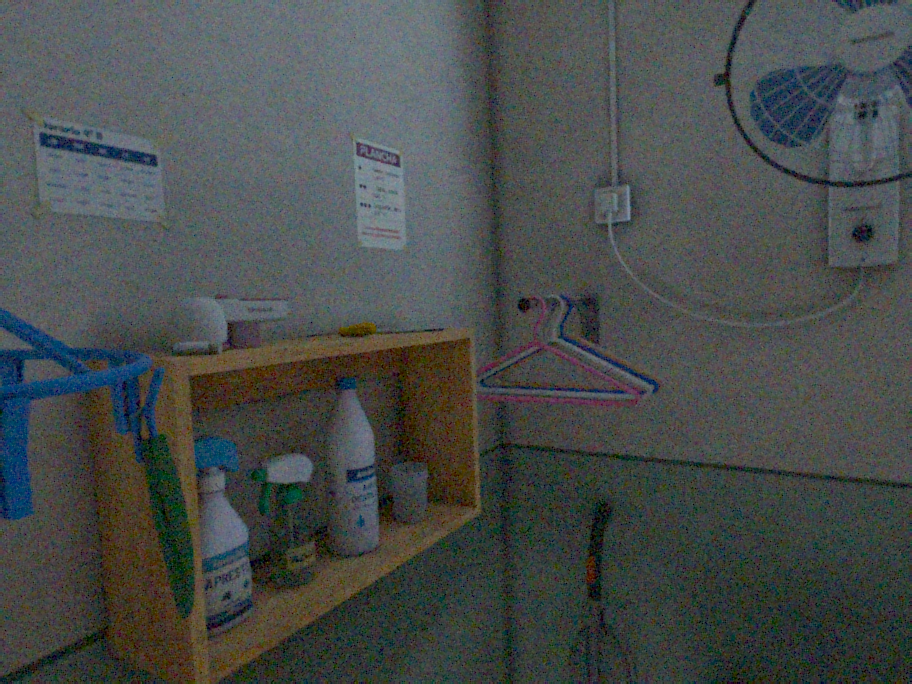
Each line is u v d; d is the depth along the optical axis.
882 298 1.163
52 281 0.683
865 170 1.124
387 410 1.200
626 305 1.420
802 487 1.259
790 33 1.208
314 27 1.028
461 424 1.163
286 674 0.979
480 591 1.522
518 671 1.650
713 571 1.365
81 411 0.710
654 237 1.375
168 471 0.458
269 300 0.810
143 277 0.774
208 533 0.725
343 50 1.089
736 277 1.293
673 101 1.331
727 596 1.353
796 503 1.267
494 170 1.570
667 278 1.367
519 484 1.604
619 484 1.462
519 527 1.614
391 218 1.208
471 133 1.476
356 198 1.119
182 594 0.459
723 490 1.340
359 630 1.131
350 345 0.855
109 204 0.736
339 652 1.085
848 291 1.191
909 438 1.158
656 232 1.371
